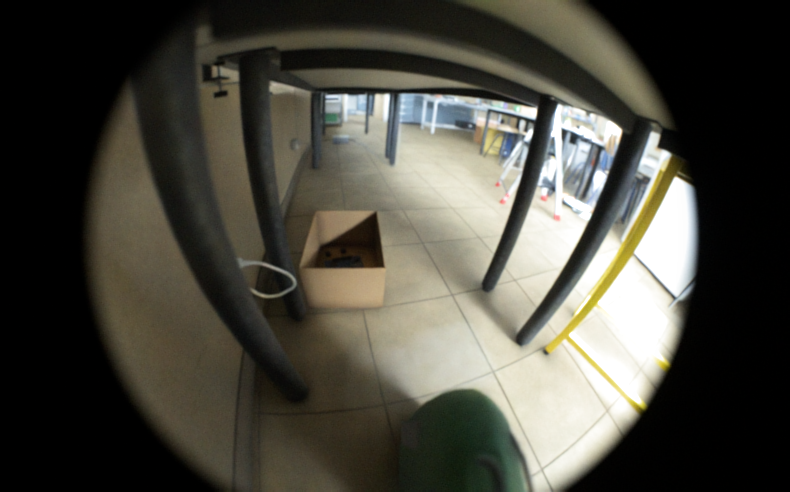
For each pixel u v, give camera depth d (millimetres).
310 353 570
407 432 278
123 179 149
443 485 112
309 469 303
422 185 1684
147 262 195
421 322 698
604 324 642
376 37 239
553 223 1391
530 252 1063
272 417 391
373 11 110
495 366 558
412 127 4825
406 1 108
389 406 463
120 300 137
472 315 726
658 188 240
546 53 143
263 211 424
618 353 515
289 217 1173
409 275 879
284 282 543
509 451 124
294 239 1013
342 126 4335
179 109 105
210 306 357
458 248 1050
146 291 185
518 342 615
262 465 285
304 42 245
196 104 120
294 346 580
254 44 211
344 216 911
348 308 725
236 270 215
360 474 310
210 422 233
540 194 1899
